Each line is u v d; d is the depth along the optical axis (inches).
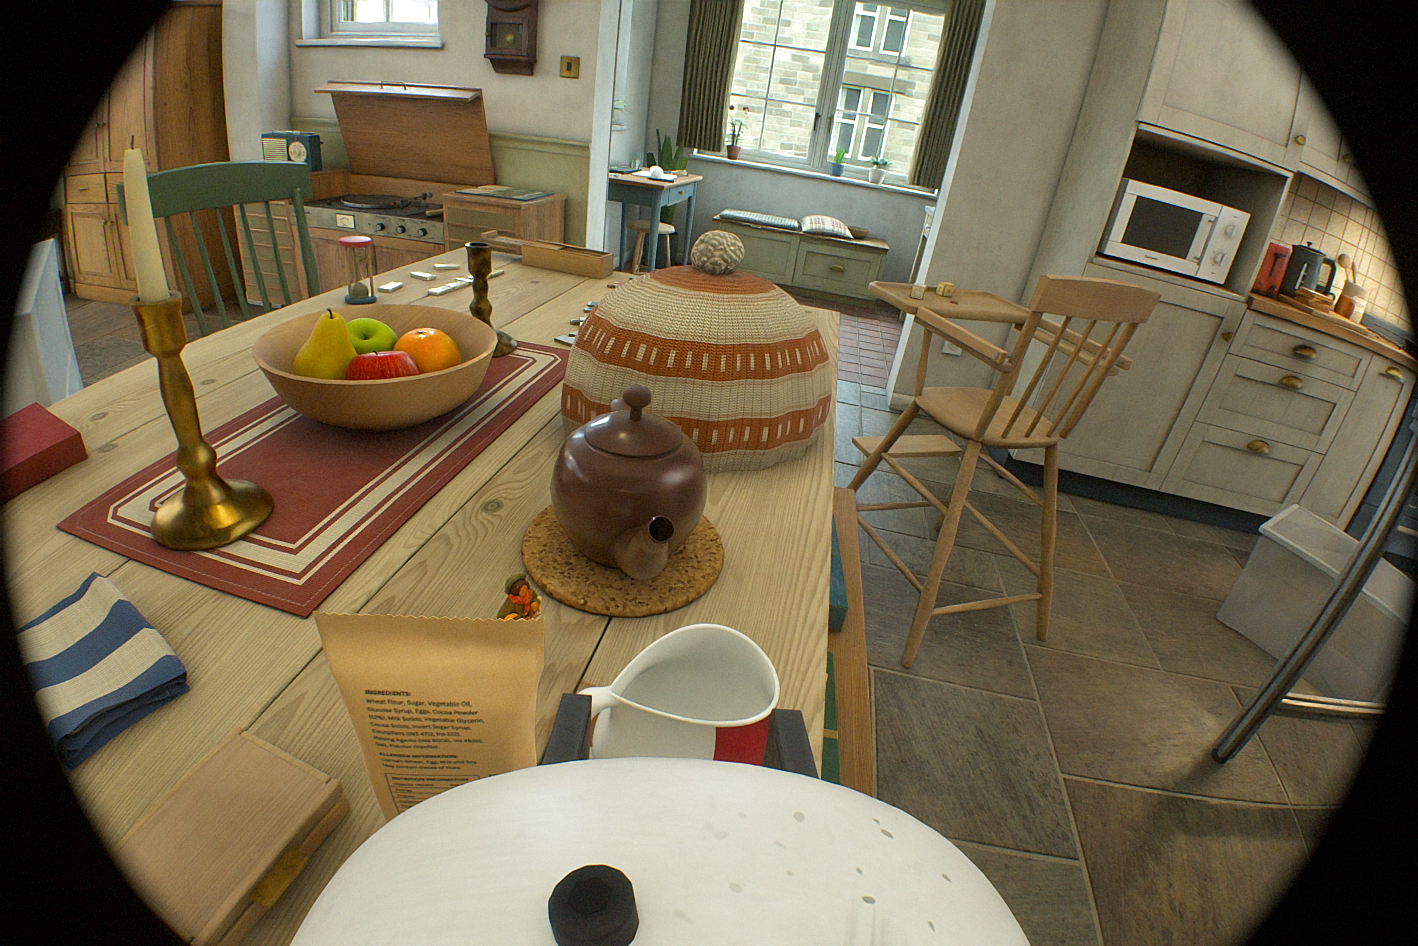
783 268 181.12
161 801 10.19
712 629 13.24
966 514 85.53
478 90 96.99
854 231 178.14
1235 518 91.51
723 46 167.63
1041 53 85.24
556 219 106.92
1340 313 82.63
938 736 52.04
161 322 15.32
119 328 104.03
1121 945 36.93
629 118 169.26
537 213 99.29
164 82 93.09
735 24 164.98
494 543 20.29
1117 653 63.84
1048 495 59.16
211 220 113.99
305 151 103.05
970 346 50.63
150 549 17.28
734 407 24.85
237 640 15.20
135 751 11.87
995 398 50.84
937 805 46.15
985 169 94.74
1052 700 57.00
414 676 8.11
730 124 184.56
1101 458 89.70
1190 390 82.08
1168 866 42.36
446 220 96.54
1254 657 65.36
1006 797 47.27
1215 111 65.79
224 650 14.84
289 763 11.60
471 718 8.36
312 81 106.90
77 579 15.66
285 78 106.04
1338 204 83.06
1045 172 93.04
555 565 19.21
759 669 13.06
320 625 7.83
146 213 14.15
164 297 15.34
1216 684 60.89
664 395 24.04
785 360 25.48
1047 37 84.01
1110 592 73.56
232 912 8.98
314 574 17.66
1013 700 56.55
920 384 60.03
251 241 51.07
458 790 2.23
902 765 49.10
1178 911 38.98
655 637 17.64
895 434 64.07
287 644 15.42
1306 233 86.91
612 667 16.49
